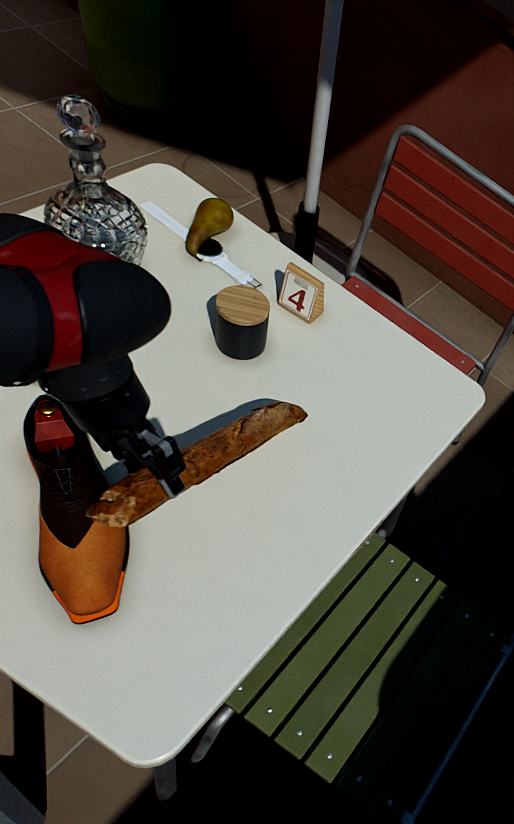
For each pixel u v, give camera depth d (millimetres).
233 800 1464
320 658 1238
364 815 1527
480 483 2119
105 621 893
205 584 956
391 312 1774
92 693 847
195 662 900
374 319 1340
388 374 1274
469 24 1956
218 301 1109
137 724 844
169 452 794
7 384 552
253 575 984
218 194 2423
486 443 2216
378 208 1700
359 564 1359
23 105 2339
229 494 1039
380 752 1188
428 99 2157
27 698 1447
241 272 1278
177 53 2326
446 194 1610
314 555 1031
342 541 1058
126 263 610
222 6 2362
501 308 2502
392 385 1263
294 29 2266
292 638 1240
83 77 2509
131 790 1419
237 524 1018
